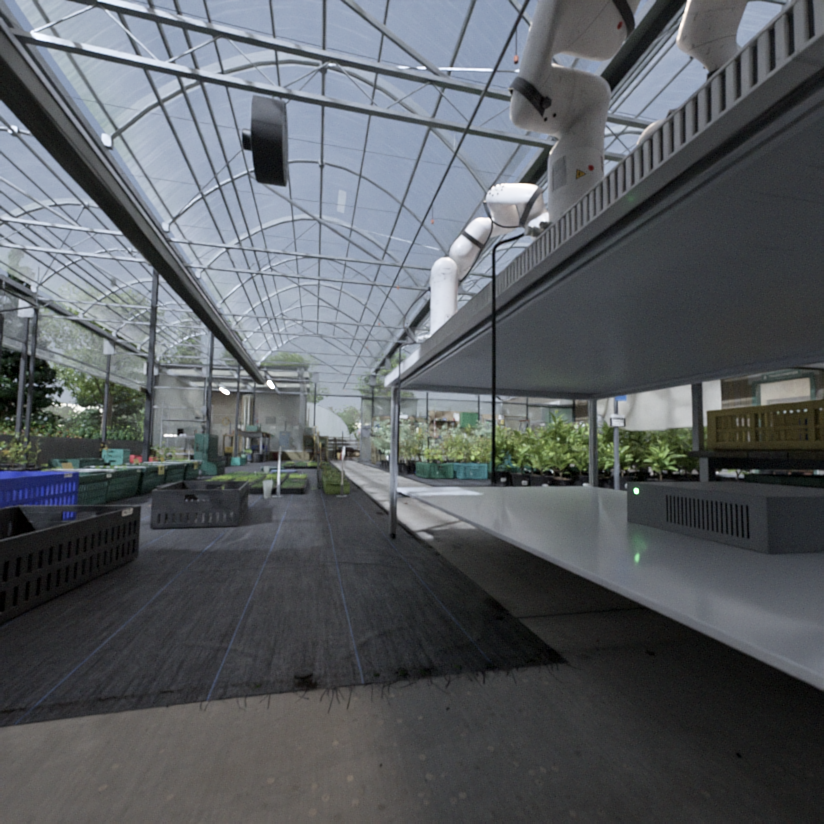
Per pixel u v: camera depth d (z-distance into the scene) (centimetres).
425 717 63.3
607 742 58.7
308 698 67.7
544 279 70.4
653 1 250.8
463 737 59.1
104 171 331.4
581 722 62.8
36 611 101.7
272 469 736.3
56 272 764.3
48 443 831.1
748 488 93.4
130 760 54.3
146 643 85.4
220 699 67.1
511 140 309.0
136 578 127.2
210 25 263.8
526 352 132.2
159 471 379.8
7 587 94.8
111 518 132.5
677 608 47.6
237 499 212.3
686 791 50.9
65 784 50.7
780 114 35.5
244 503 241.6
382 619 99.6
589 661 81.1
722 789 51.4
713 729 62.3
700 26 67.2
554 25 65.2
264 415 2040.6
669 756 56.5
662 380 177.4
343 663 78.6
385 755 55.4
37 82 255.6
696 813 48.0
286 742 57.5
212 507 208.8
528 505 138.5
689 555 72.8
